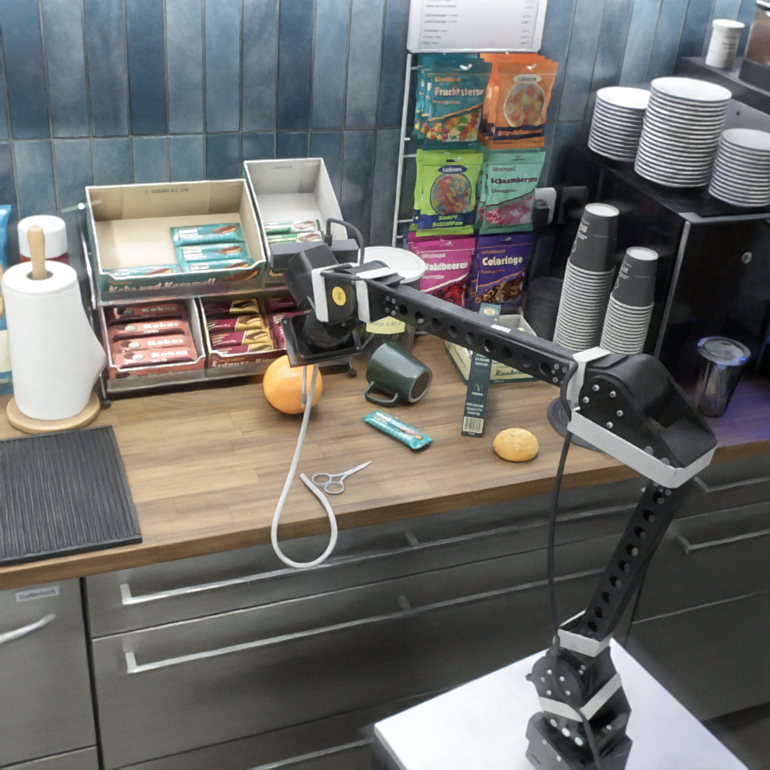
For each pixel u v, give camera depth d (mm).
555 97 2046
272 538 1486
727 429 1825
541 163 1974
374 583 1659
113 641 1518
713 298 1852
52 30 1644
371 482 1600
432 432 1738
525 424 1784
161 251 1768
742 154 1772
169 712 1637
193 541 1451
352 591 1649
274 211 1882
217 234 1799
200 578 1517
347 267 1316
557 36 1978
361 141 1941
